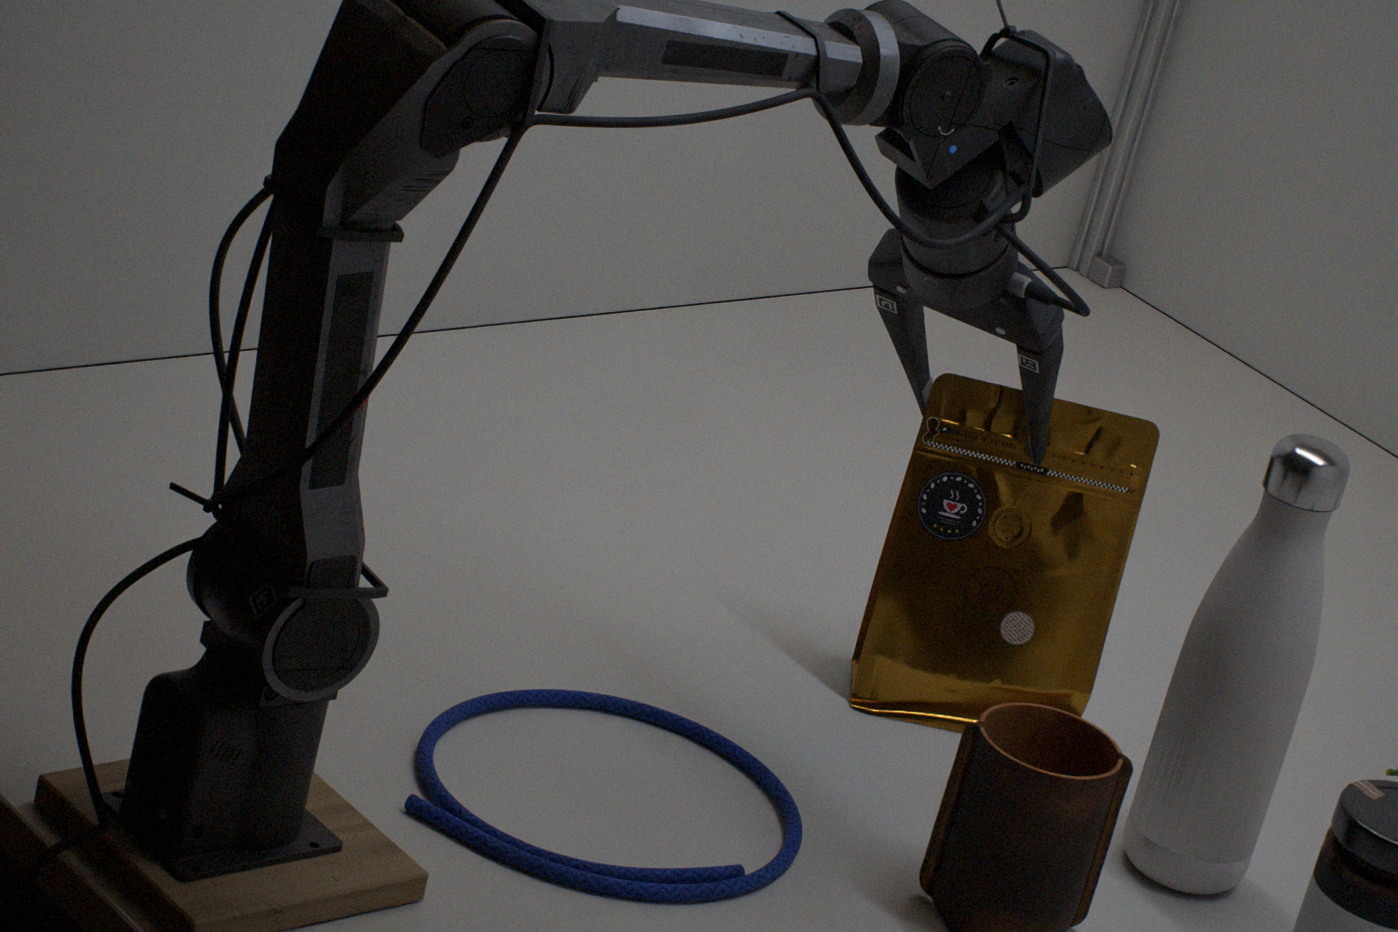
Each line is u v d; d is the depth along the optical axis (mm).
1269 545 2157
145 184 2472
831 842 2189
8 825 2029
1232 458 2809
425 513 2433
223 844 1992
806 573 2483
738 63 1950
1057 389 2847
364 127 1844
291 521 1922
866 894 2147
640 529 2483
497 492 2483
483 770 2170
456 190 2637
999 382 2833
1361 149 2879
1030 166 2087
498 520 2448
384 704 2210
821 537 2535
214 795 1972
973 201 2069
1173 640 2520
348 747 2158
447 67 1834
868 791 2250
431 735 2172
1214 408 2884
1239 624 2164
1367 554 2713
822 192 2861
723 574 2454
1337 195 2899
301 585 1928
